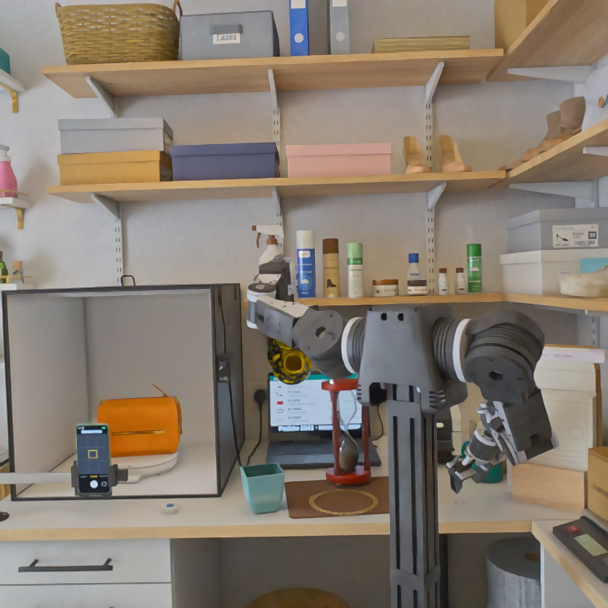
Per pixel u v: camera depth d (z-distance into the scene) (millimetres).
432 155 1907
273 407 1871
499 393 906
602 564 1013
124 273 1960
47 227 1961
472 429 1723
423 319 924
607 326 1725
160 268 1957
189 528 1274
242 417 1905
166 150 1776
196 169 1716
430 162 1908
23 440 1495
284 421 1859
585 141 1230
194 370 1920
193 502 1407
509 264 1794
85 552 1312
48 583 1318
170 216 1949
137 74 1721
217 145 1708
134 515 1339
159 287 1416
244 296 1953
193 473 1591
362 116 1920
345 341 1021
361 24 1909
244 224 1944
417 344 927
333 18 1685
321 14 1911
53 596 1318
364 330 988
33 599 1320
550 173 1617
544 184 1766
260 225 1798
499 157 1914
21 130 1951
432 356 921
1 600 1322
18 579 1319
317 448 1771
